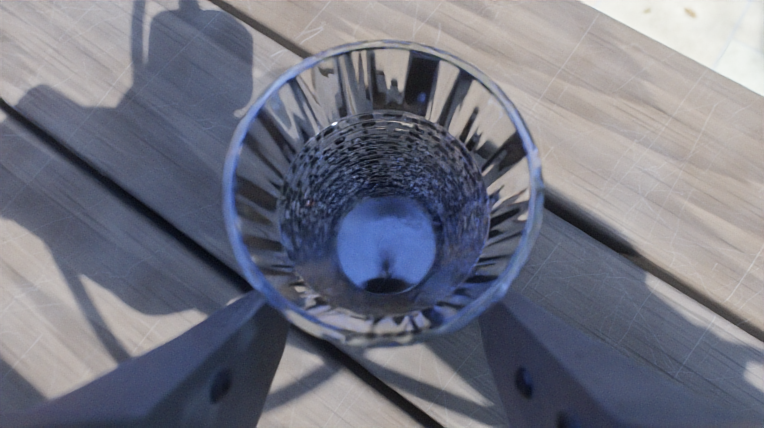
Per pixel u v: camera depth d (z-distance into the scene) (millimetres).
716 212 179
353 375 168
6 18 212
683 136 188
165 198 186
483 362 166
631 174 184
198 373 64
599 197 182
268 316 89
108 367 169
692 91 194
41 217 186
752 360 164
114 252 181
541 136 190
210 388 67
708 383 163
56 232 184
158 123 196
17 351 171
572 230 179
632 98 193
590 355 66
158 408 55
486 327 97
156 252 180
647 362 165
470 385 164
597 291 172
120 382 59
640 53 199
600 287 173
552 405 67
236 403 77
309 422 162
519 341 79
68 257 181
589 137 189
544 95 195
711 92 193
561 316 170
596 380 59
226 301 175
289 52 205
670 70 197
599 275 174
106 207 186
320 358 168
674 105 192
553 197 184
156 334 172
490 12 207
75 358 170
